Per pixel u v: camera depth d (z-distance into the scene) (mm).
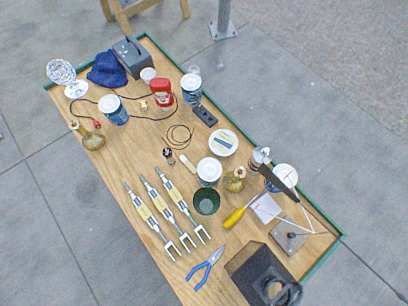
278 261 519
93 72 989
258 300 466
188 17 2366
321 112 1888
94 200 1593
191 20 2347
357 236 1495
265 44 2206
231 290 662
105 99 803
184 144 854
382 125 1837
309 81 2021
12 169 1687
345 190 1620
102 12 2399
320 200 1591
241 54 2153
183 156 824
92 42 2220
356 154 1733
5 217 1547
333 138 1789
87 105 926
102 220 1538
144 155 836
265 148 636
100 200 1593
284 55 2148
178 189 784
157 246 710
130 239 1489
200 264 680
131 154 837
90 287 1386
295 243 693
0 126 1837
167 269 684
